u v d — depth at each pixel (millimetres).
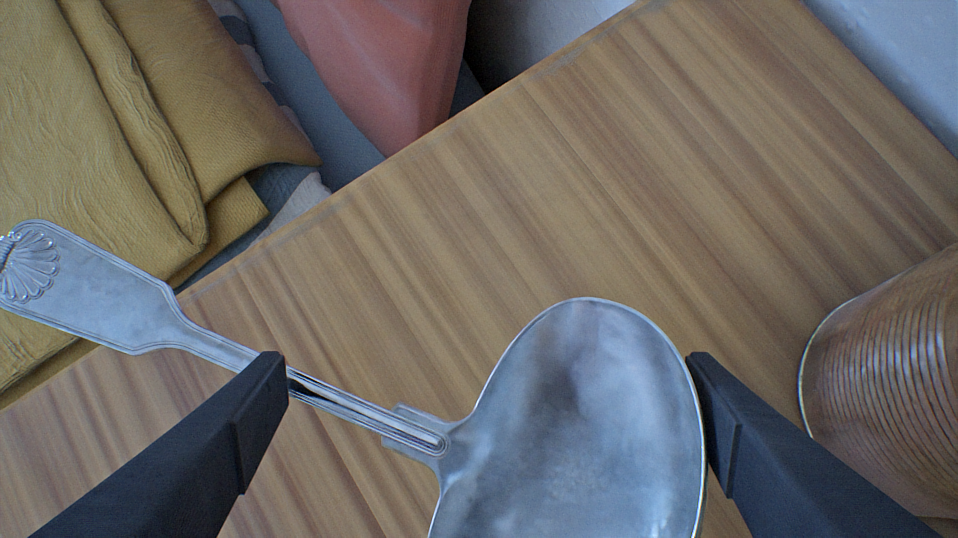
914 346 156
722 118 261
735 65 266
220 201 554
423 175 270
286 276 265
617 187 259
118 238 534
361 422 143
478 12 719
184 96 573
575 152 265
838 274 240
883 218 243
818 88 260
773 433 106
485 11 696
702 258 247
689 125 262
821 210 247
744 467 109
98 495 91
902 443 168
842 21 275
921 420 156
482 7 697
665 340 128
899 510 86
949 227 239
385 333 254
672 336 241
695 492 125
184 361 261
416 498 237
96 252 163
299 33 665
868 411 181
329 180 702
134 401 259
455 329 251
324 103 724
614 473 140
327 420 248
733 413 114
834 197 247
